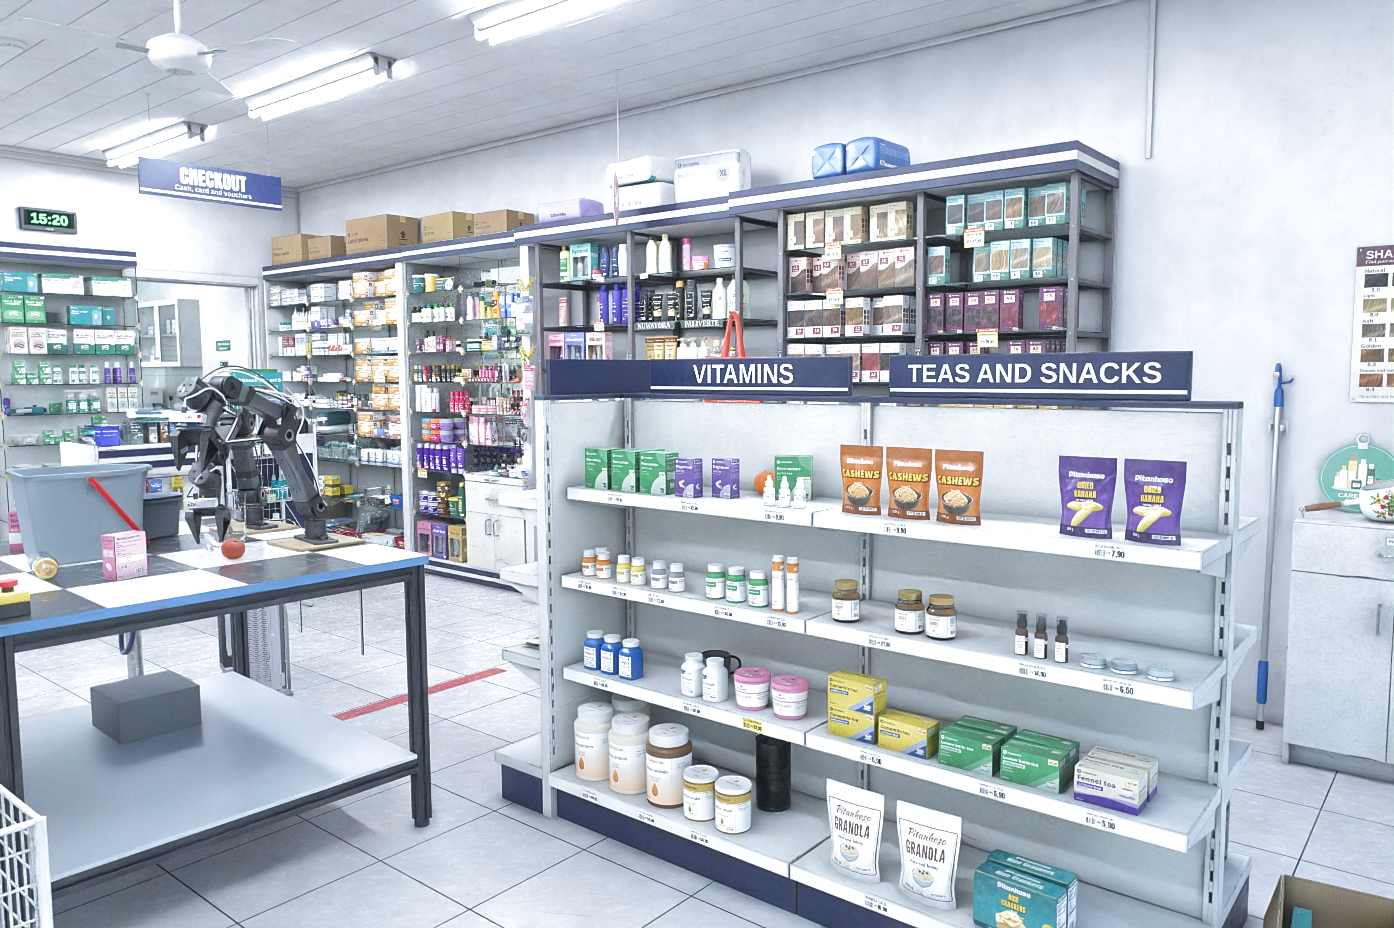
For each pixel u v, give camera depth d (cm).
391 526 756.9
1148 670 199.0
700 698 275.8
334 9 411.5
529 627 535.0
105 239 703.1
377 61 469.5
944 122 453.1
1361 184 354.8
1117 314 411.0
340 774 282.8
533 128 614.3
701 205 489.0
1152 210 399.6
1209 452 213.5
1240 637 229.2
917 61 459.3
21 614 223.5
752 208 461.1
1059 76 419.1
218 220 763.5
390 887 265.5
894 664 266.3
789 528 284.9
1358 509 356.0
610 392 318.4
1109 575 228.7
